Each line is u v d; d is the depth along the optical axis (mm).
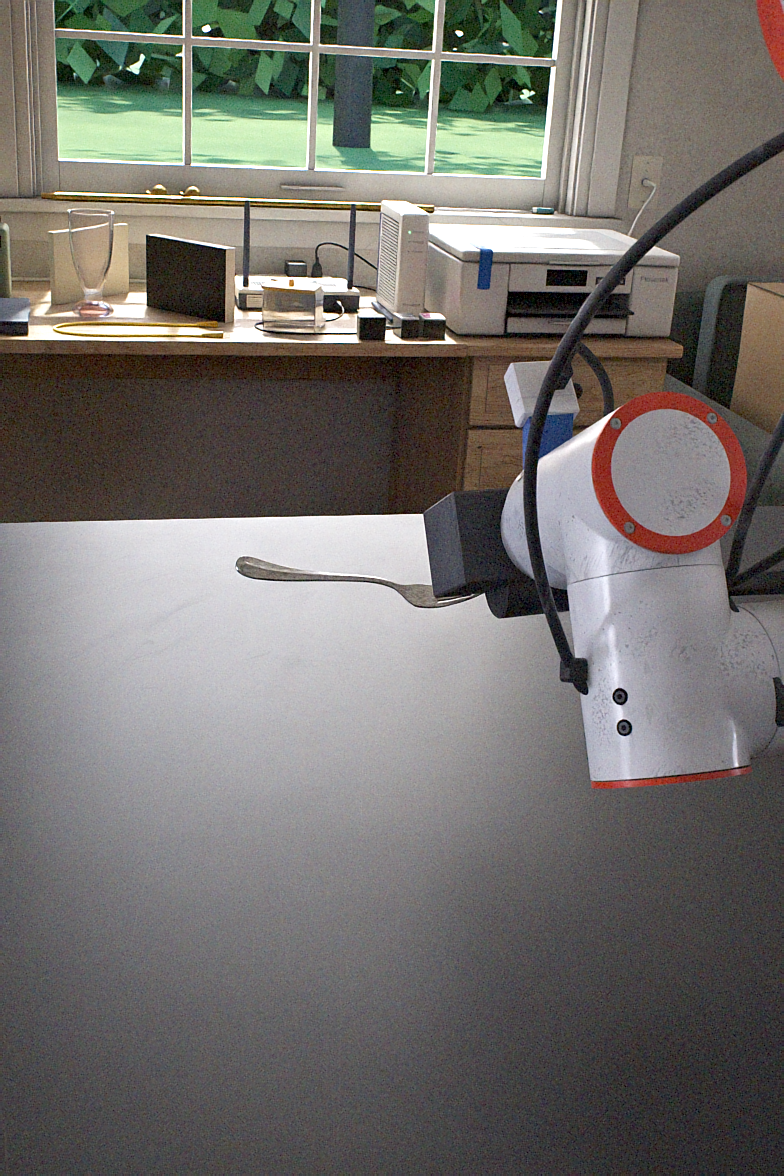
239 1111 592
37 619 1059
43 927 703
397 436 3089
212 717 927
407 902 742
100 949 689
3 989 657
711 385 3000
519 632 1091
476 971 690
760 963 710
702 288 3212
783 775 898
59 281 2595
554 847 801
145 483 3087
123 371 2916
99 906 722
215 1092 602
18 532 1234
